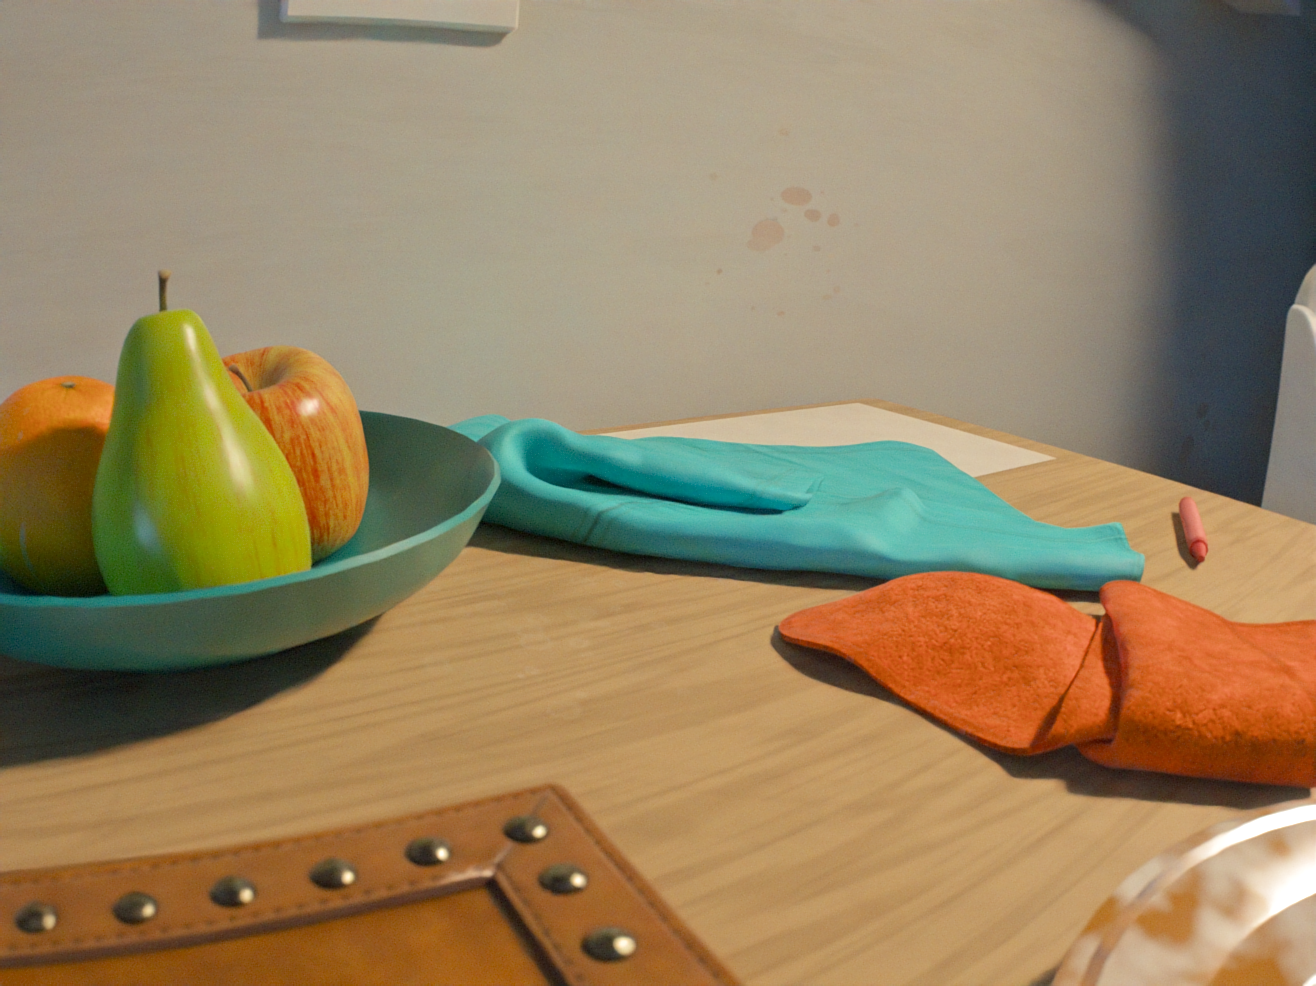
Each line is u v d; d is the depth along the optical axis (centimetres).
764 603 33.9
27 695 24.3
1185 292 110.2
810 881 19.4
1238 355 124.9
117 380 25.3
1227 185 112.6
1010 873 19.3
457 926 13.5
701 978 12.4
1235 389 126.7
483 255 58.2
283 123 49.1
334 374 33.4
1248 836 17.1
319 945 12.8
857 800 22.3
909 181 76.9
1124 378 104.7
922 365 83.0
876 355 79.4
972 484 48.5
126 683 25.8
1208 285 114.0
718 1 62.4
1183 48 99.4
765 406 73.8
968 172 80.8
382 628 30.8
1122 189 96.3
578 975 12.4
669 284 66.2
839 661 29.6
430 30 52.3
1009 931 17.4
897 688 27.2
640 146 62.2
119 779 21.1
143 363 24.8
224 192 48.4
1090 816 21.2
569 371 63.6
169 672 26.6
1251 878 16.0
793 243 71.5
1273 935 14.6
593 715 26.1
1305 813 17.5
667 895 18.9
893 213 76.6
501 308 59.8
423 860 14.6
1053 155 87.6
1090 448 103.4
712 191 66.3
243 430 26.2
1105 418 104.0
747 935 17.7
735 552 36.2
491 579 35.3
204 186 47.6
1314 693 21.8
